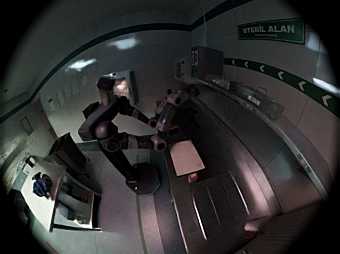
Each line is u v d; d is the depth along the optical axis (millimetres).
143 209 921
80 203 569
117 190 1124
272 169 278
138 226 672
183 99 555
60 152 674
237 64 488
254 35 179
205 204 379
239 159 596
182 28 880
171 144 784
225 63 619
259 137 436
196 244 162
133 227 643
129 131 1929
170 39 1008
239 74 514
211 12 334
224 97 790
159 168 1527
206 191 449
